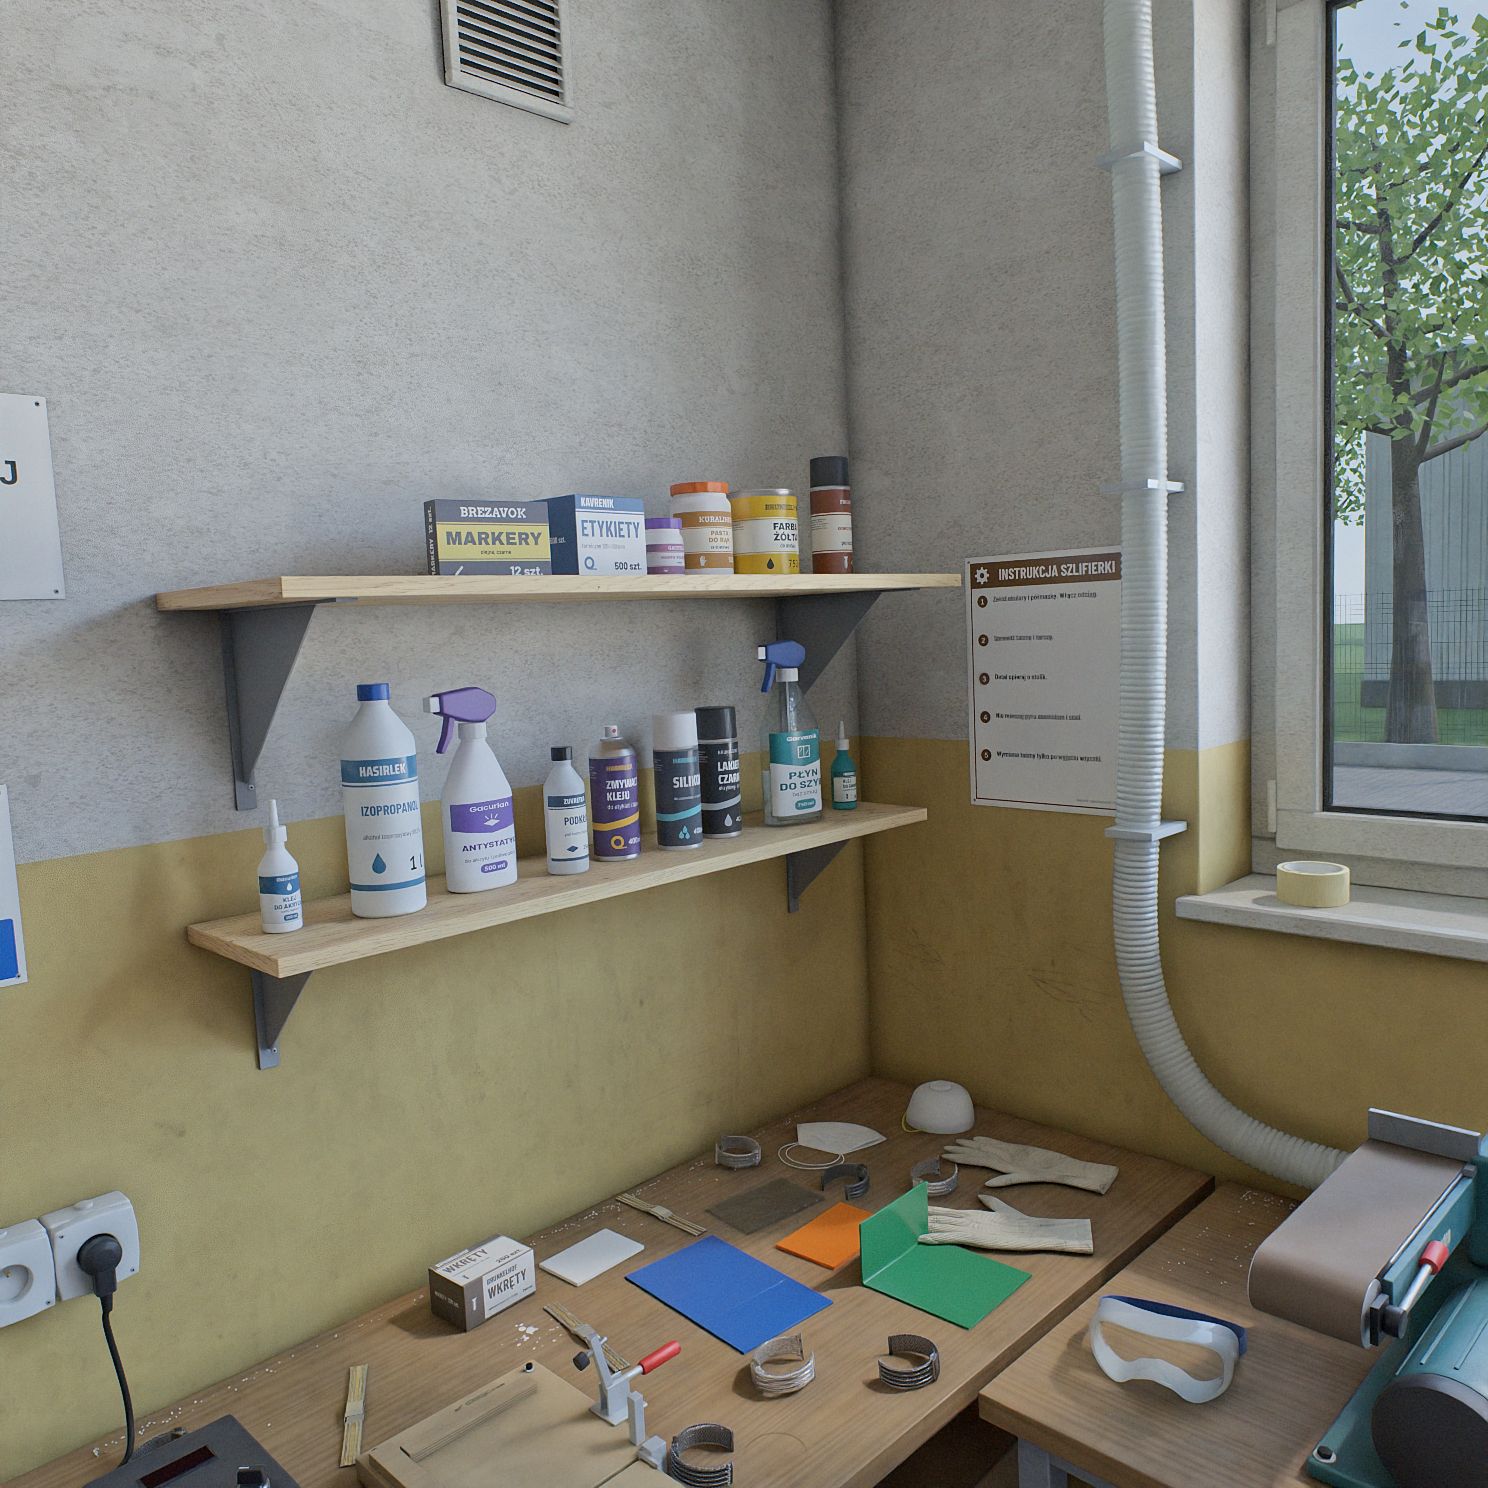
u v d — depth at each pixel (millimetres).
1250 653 1906
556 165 1710
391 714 1387
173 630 1365
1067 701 1927
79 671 1298
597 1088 1830
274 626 1324
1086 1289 1545
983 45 1914
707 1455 1252
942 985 2165
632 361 1822
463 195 1606
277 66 1423
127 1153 1352
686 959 1951
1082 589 1889
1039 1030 2031
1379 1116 1369
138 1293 1366
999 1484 1776
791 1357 1412
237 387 1405
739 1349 1427
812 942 2170
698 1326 1483
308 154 1454
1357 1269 1115
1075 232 1838
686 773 1703
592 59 1747
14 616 1252
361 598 1243
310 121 1454
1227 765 1861
